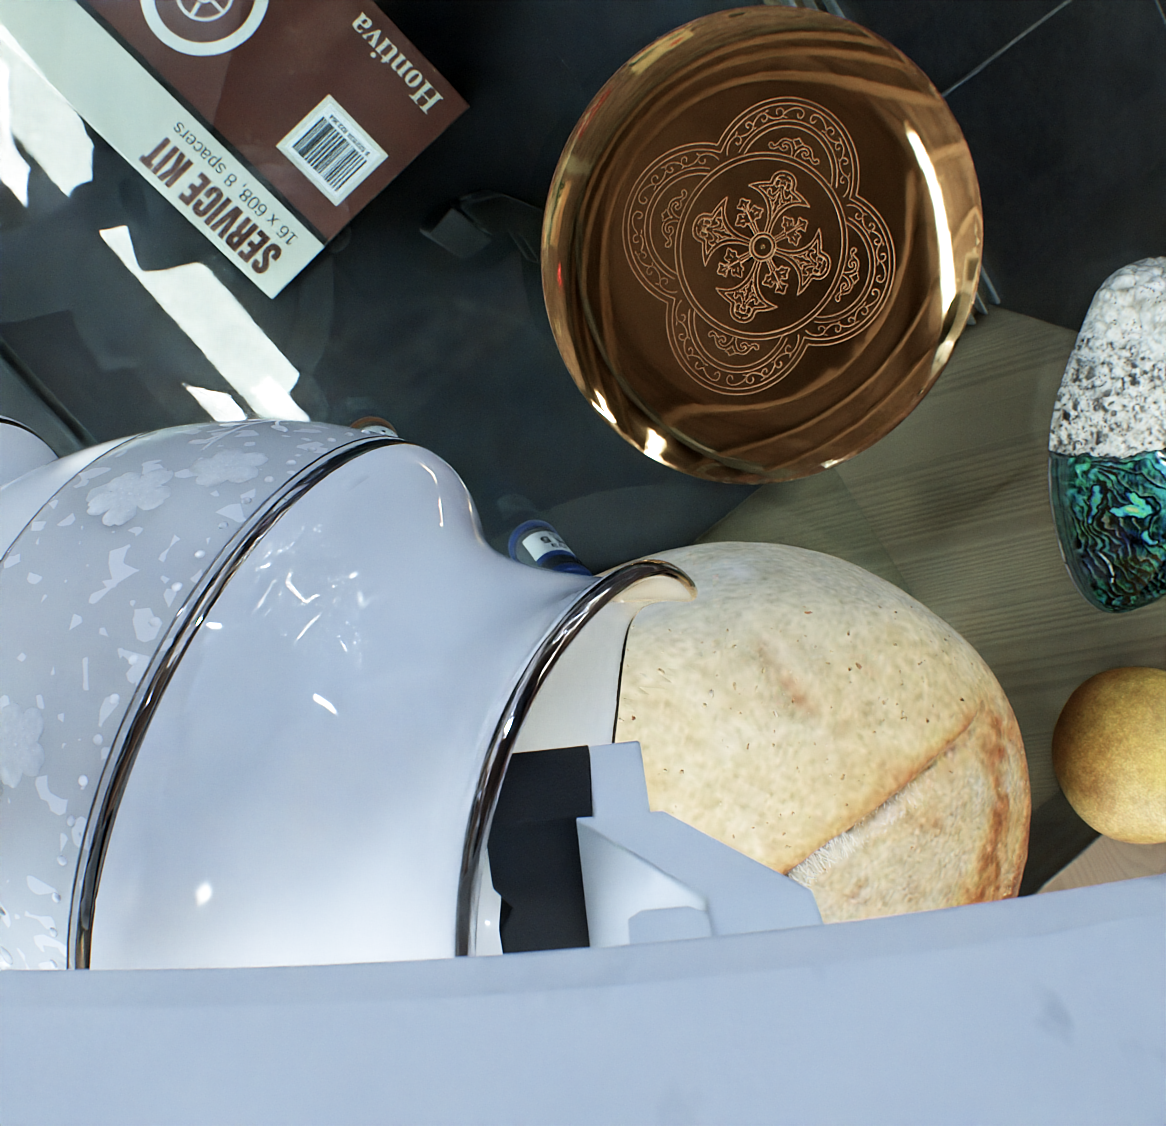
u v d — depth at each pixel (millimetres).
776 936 69
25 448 166
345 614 120
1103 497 423
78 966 108
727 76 342
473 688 113
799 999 62
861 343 388
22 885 109
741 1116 54
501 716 94
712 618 342
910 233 379
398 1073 59
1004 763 367
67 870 106
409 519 134
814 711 334
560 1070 58
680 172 351
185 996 66
